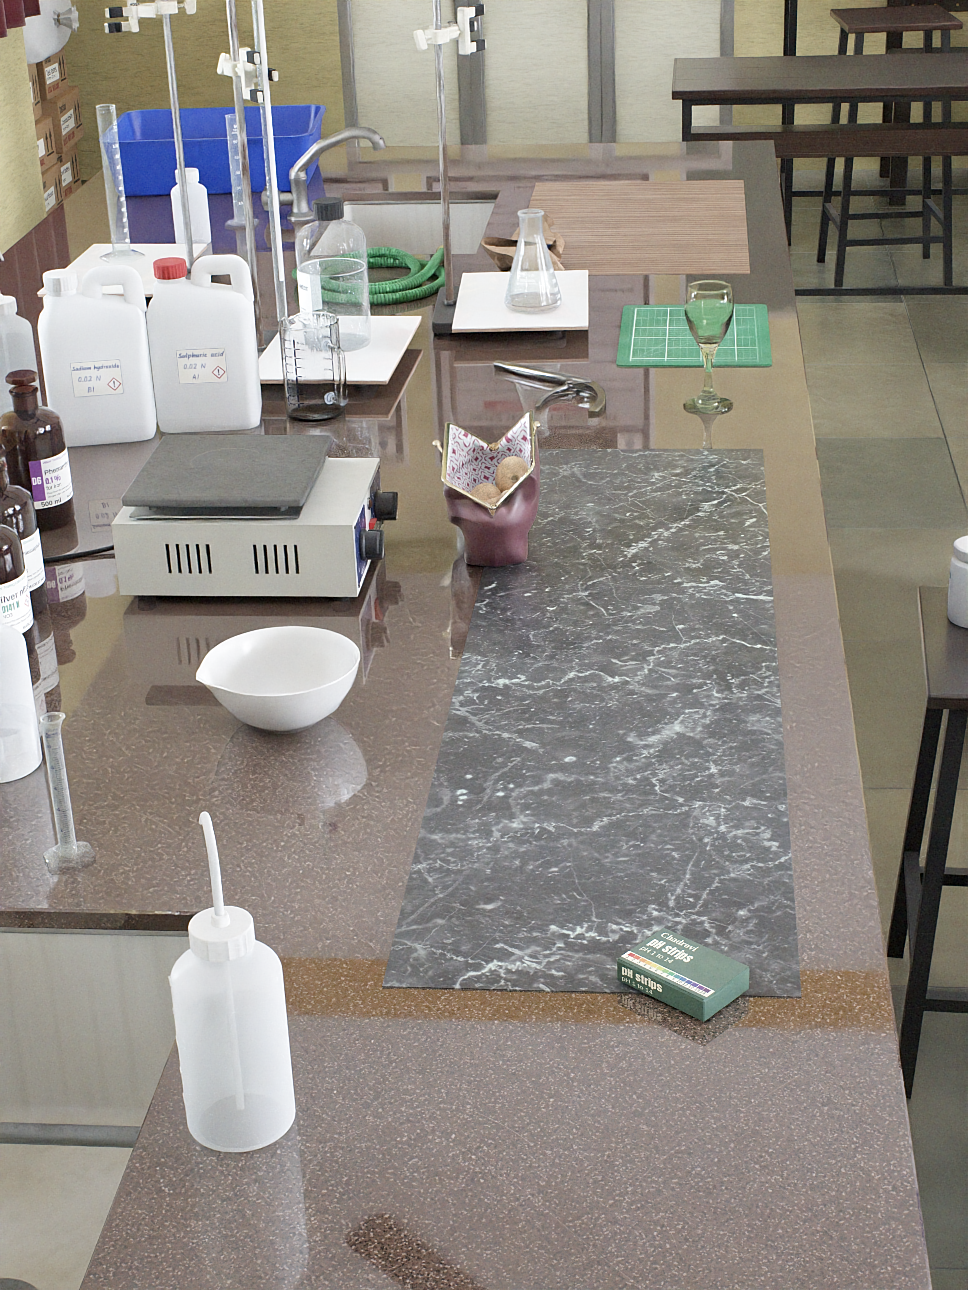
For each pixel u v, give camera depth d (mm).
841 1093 1441
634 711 1970
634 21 6507
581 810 1804
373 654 2106
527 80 6617
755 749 1893
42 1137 1580
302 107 4183
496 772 1871
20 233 7102
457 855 1743
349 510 2210
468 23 3017
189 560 2307
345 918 1664
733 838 1753
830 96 5511
